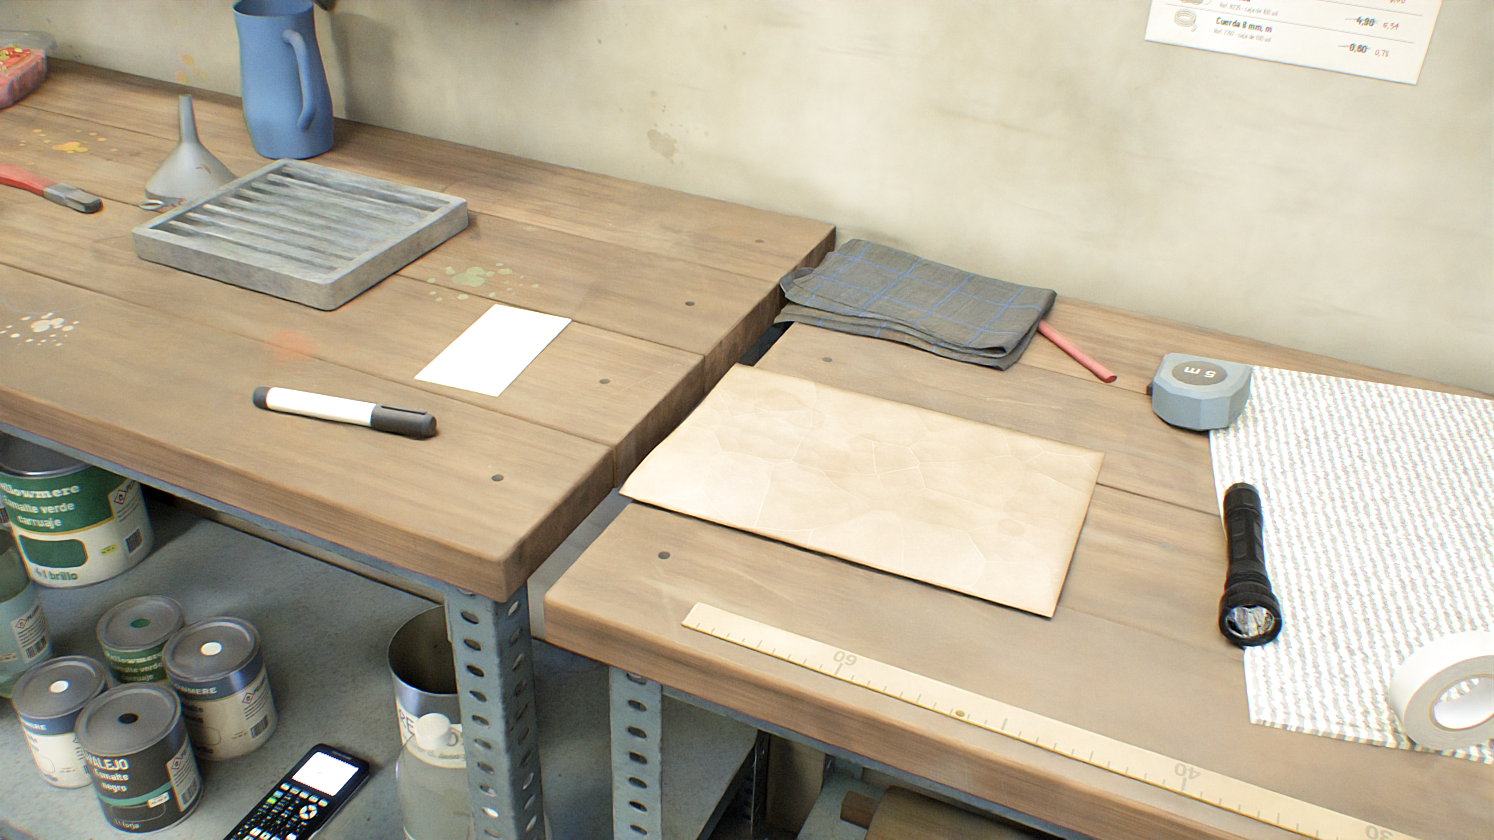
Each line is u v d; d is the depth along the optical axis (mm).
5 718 1563
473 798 997
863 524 861
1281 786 693
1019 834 1366
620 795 915
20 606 1534
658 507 884
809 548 844
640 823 921
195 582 1793
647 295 1106
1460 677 682
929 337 1085
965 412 1005
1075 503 905
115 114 1429
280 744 1550
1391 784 697
